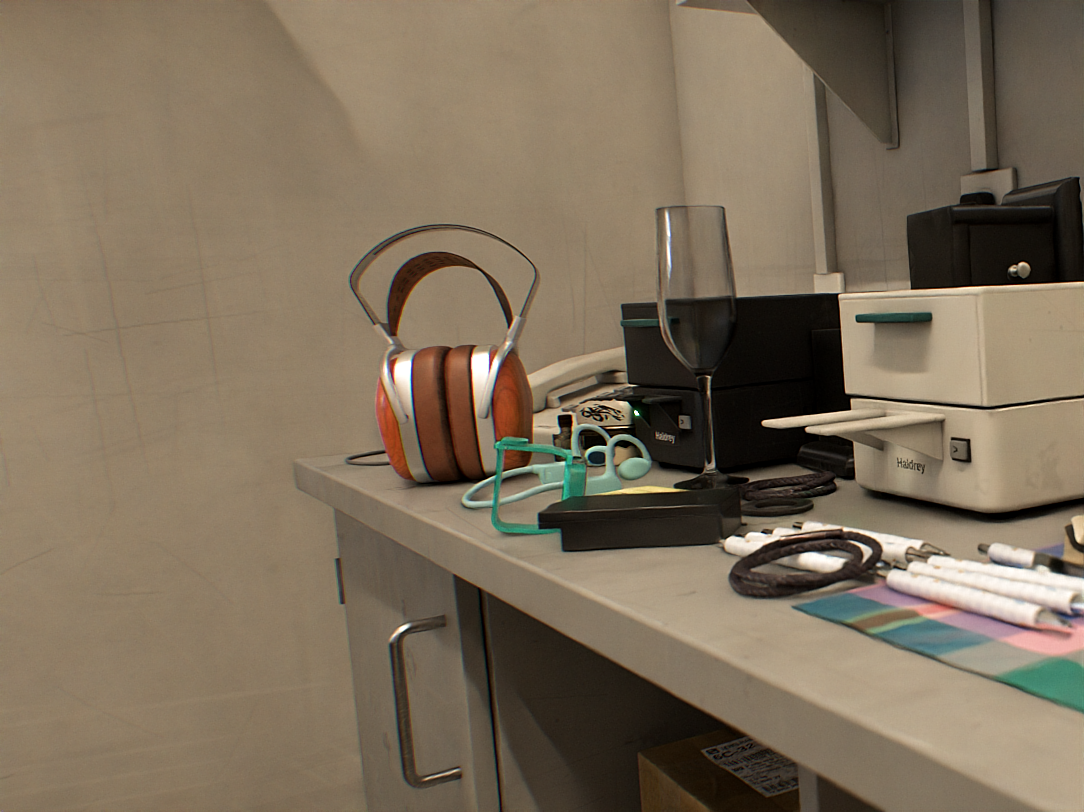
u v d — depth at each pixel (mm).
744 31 1602
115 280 1393
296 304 1501
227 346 1461
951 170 1289
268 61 1469
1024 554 612
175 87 1416
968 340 734
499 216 1639
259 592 1497
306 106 1495
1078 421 772
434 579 991
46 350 1360
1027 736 395
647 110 1756
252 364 1477
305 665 1533
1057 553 651
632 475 910
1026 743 389
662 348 1021
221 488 1466
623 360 1374
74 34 1359
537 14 1654
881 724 414
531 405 1062
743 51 1611
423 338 1591
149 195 1407
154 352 1418
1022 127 1193
